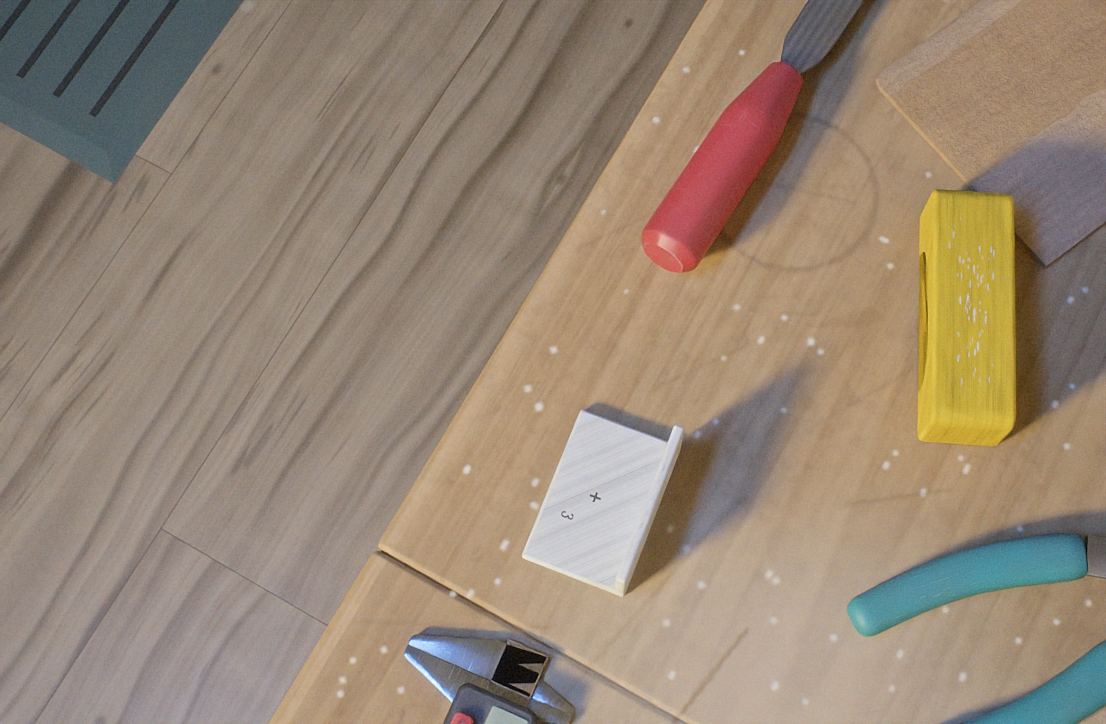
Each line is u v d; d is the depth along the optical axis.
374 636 0.589
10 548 1.517
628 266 0.632
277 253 1.605
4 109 1.658
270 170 1.634
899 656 0.583
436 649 0.584
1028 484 0.602
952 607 0.589
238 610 1.495
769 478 0.605
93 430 1.551
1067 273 0.628
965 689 0.580
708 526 0.600
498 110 1.650
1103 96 0.647
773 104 0.629
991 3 0.661
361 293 1.590
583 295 0.629
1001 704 0.578
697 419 0.613
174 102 1.659
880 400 0.614
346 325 1.580
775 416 0.612
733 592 0.592
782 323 0.624
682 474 0.606
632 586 0.593
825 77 0.657
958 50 0.655
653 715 0.579
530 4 1.688
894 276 0.629
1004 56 0.654
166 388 1.563
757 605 0.590
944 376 0.585
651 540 0.598
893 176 0.642
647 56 1.666
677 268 0.617
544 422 0.613
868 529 0.598
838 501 0.602
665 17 1.680
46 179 1.635
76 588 1.504
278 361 1.570
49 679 1.478
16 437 1.551
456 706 0.568
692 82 0.657
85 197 1.628
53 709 1.470
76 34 1.681
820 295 0.627
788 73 0.637
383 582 0.595
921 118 0.646
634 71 1.661
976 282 0.596
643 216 0.639
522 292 1.588
